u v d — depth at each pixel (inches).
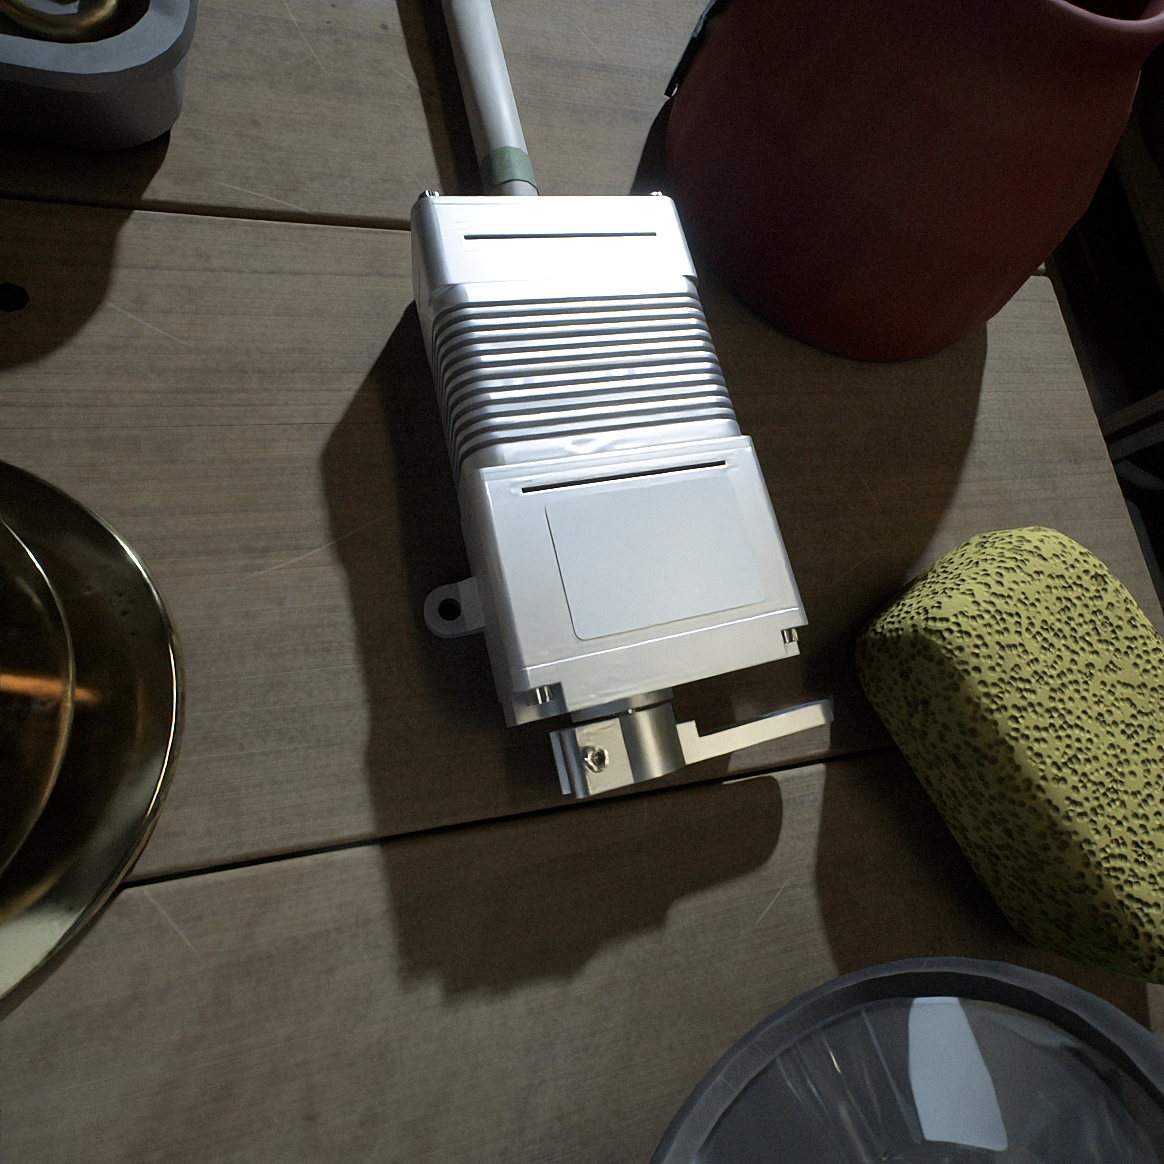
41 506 5.33
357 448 6.36
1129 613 6.31
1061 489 8.72
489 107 7.03
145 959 4.93
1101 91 6.02
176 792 5.25
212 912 5.11
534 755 6.07
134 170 6.46
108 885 4.85
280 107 7.07
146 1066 4.78
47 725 4.29
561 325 5.78
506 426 5.37
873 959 6.42
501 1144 5.23
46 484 5.40
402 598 6.11
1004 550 6.33
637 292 6.00
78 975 4.81
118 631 5.23
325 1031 5.11
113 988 4.84
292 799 5.46
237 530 5.88
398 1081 5.15
